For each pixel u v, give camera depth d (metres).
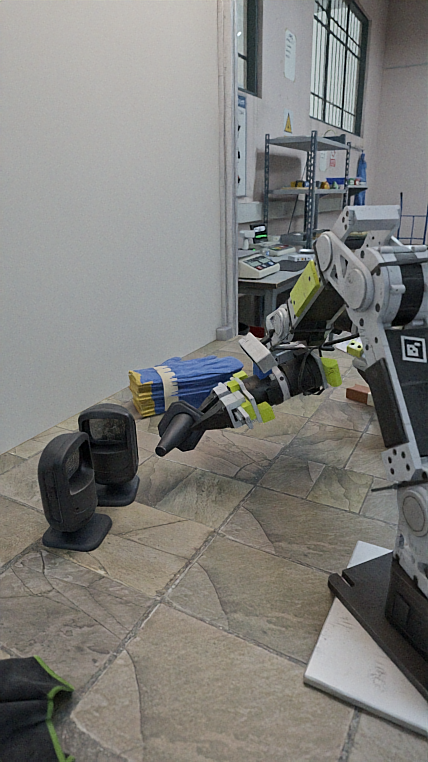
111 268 1.032
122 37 0.947
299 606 0.531
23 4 0.748
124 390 1.129
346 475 0.776
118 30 0.935
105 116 0.943
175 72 1.113
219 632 0.501
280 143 3.198
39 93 0.802
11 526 0.668
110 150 0.971
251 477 0.776
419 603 0.436
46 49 0.799
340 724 0.410
